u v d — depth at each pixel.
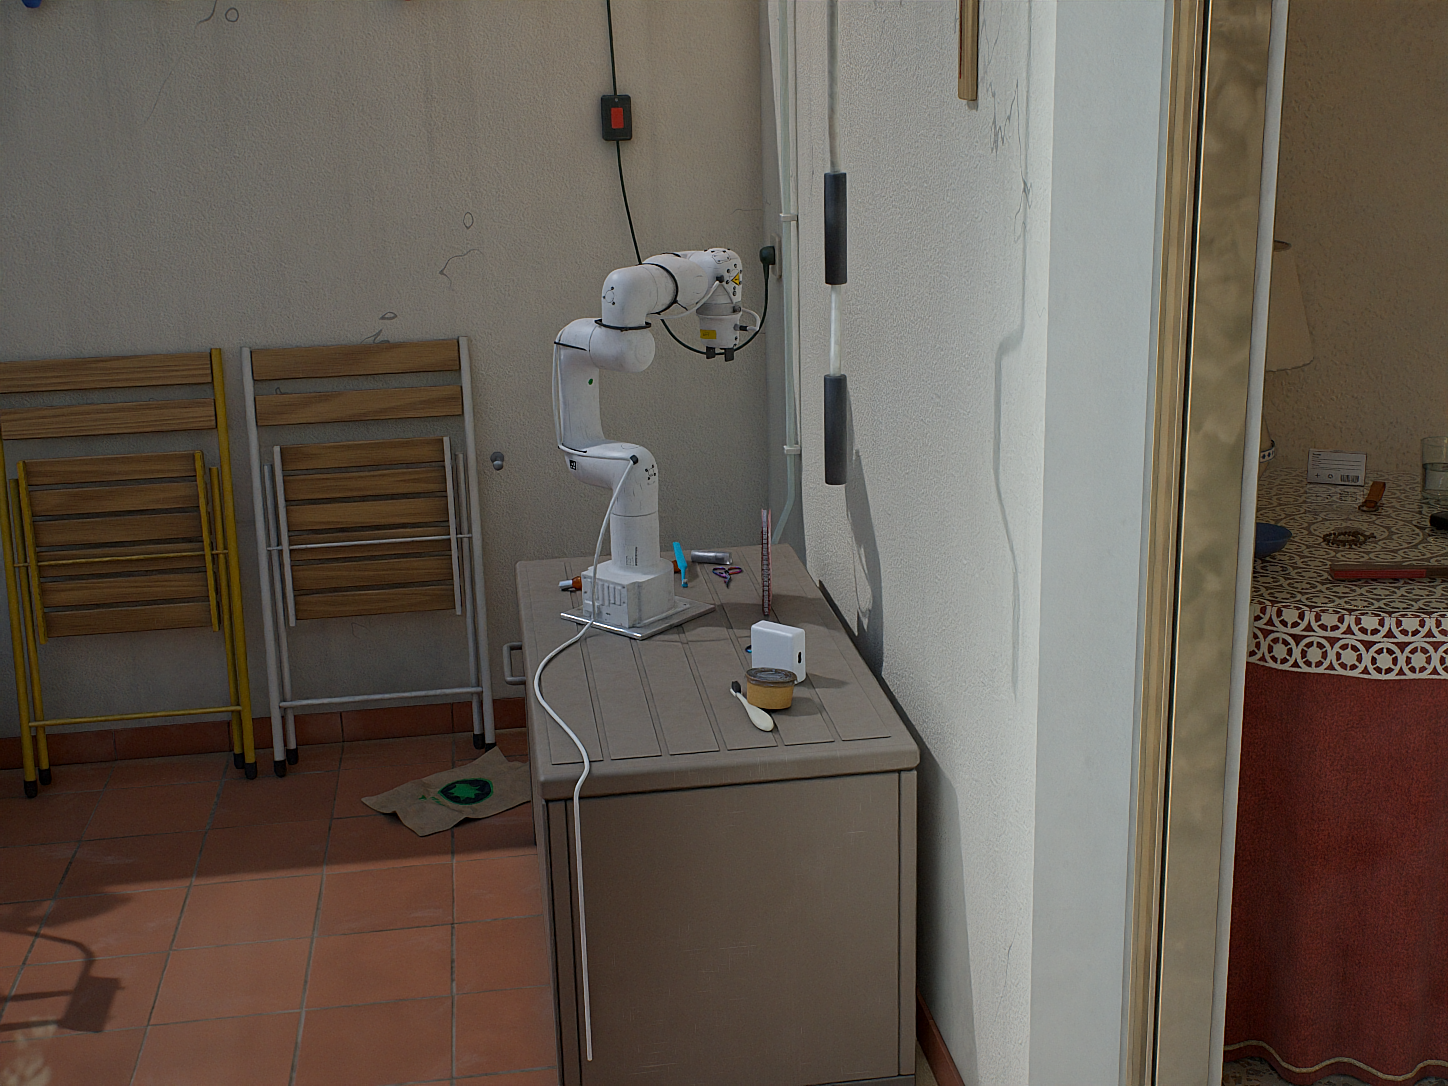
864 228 2.808
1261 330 1.980
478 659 3.954
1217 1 1.839
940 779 2.555
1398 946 2.541
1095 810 2.120
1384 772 2.489
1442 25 3.045
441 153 3.637
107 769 3.847
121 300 3.628
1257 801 2.569
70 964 3.061
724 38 3.655
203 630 3.845
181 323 3.657
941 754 2.539
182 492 3.685
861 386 2.907
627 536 2.925
